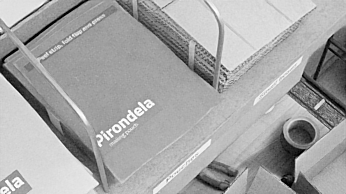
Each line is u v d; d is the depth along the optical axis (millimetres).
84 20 928
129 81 871
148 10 930
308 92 2080
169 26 909
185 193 1516
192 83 870
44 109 882
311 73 2667
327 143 1378
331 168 1548
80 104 851
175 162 863
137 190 840
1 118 769
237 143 1589
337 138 1401
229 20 894
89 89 863
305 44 972
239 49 867
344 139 1440
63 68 882
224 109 908
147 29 921
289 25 891
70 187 724
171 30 920
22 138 754
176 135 828
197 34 880
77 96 857
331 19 1000
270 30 886
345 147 1537
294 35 981
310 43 974
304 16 906
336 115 2033
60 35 914
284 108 1645
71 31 917
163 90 864
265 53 951
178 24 891
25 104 783
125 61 889
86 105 850
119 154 812
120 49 900
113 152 813
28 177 727
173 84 869
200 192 1517
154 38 912
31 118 771
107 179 848
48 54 894
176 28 899
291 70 980
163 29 935
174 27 907
